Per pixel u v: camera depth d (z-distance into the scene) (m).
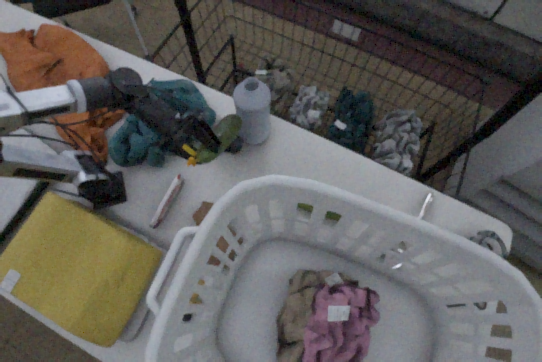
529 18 1.802
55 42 0.918
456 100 1.999
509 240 0.815
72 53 0.922
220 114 0.913
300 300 0.693
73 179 0.642
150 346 0.458
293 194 0.584
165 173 0.845
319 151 0.884
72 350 1.422
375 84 2.012
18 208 0.746
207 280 0.755
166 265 0.504
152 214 0.805
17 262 0.632
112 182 0.760
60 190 0.811
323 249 0.777
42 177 0.576
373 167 0.874
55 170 0.589
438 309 0.717
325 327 0.621
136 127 0.877
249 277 0.758
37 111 0.473
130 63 0.966
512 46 1.884
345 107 1.391
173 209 0.812
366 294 0.664
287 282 0.757
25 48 0.923
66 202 0.683
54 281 0.626
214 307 0.673
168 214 0.807
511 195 1.308
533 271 1.631
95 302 0.606
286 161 0.870
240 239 0.788
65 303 0.601
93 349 0.689
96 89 0.533
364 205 0.549
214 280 0.626
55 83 0.893
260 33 2.122
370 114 1.368
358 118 1.383
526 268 1.636
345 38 2.137
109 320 0.612
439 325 0.713
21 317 1.459
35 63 0.891
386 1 2.035
